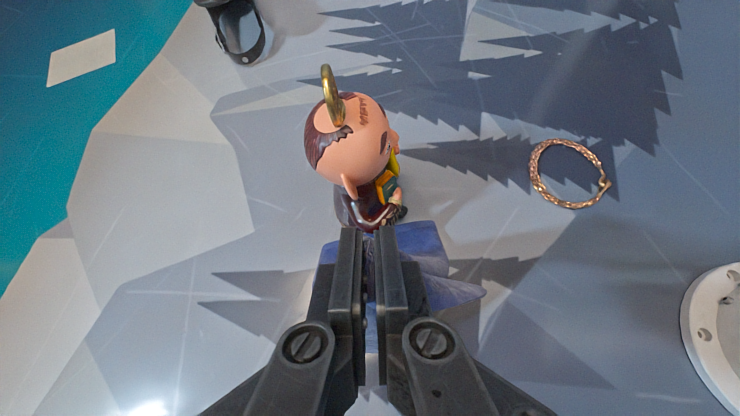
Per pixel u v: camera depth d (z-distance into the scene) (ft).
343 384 0.207
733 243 0.781
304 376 0.174
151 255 0.981
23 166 1.223
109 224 1.052
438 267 0.650
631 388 0.685
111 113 1.289
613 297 0.764
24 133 1.306
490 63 1.138
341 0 1.413
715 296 0.709
